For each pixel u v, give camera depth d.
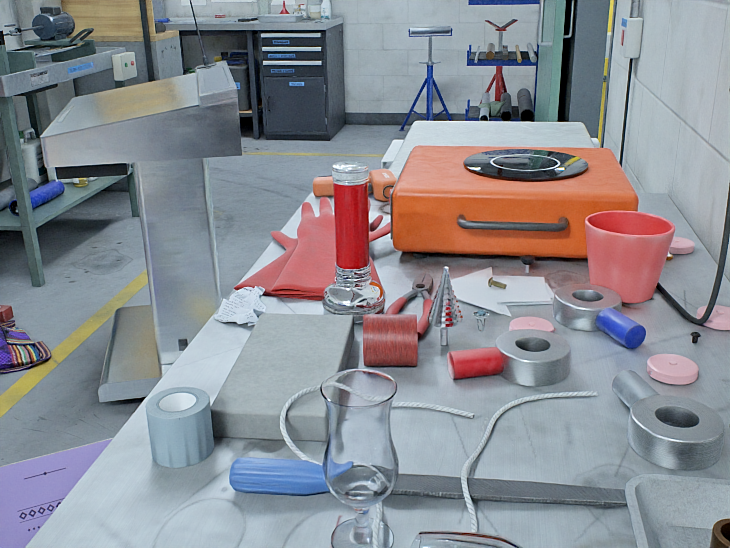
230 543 0.611
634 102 1.880
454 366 0.825
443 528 0.622
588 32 3.326
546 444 0.727
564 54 3.885
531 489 0.653
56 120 2.268
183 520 0.637
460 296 1.034
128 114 2.150
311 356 0.832
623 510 0.639
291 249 1.190
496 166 1.220
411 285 1.087
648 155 1.684
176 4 6.547
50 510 1.466
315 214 1.400
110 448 0.734
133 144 2.107
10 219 3.415
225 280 3.445
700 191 1.255
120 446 0.737
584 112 3.443
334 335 0.877
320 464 0.696
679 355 0.883
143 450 0.730
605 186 1.125
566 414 0.774
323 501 0.656
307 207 1.320
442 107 6.509
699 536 0.608
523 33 6.210
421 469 0.695
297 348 0.849
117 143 2.098
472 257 1.184
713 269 1.121
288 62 5.858
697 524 0.618
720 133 1.158
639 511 0.591
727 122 1.126
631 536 0.611
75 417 2.424
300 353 0.838
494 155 1.289
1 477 1.406
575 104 3.437
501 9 6.172
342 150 5.768
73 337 2.944
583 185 1.132
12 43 4.164
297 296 1.050
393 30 6.353
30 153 3.891
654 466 0.693
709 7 1.249
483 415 0.775
